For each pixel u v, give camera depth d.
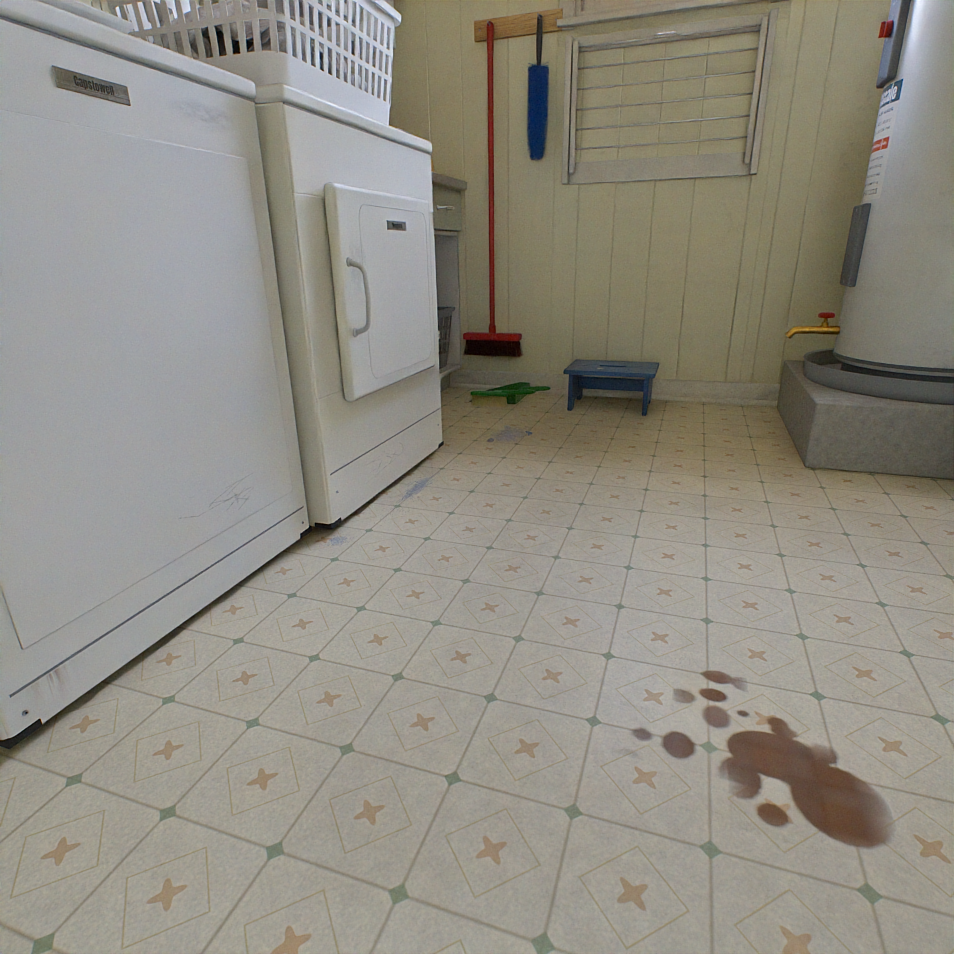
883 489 1.618
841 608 1.089
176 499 0.997
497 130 2.502
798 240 2.287
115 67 0.823
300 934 0.580
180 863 0.650
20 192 0.723
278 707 0.873
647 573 1.218
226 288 1.056
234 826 0.692
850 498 1.564
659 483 1.687
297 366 1.269
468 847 0.662
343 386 1.366
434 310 1.818
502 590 1.166
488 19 2.364
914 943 0.564
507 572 1.231
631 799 0.717
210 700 0.889
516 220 2.599
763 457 1.882
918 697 0.871
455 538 1.382
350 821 0.695
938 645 0.983
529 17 2.316
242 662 0.972
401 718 0.848
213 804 0.720
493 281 2.657
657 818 0.692
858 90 2.082
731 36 2.146
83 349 0.818
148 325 0.912
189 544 1.033
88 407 0.833
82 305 0.810
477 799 0.720
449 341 2.857
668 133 2.308
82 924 0.592
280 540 1.277
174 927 0.588
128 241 0.866
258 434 1.174
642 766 0.763
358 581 1.207
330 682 0.923
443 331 2.850
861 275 1.834
